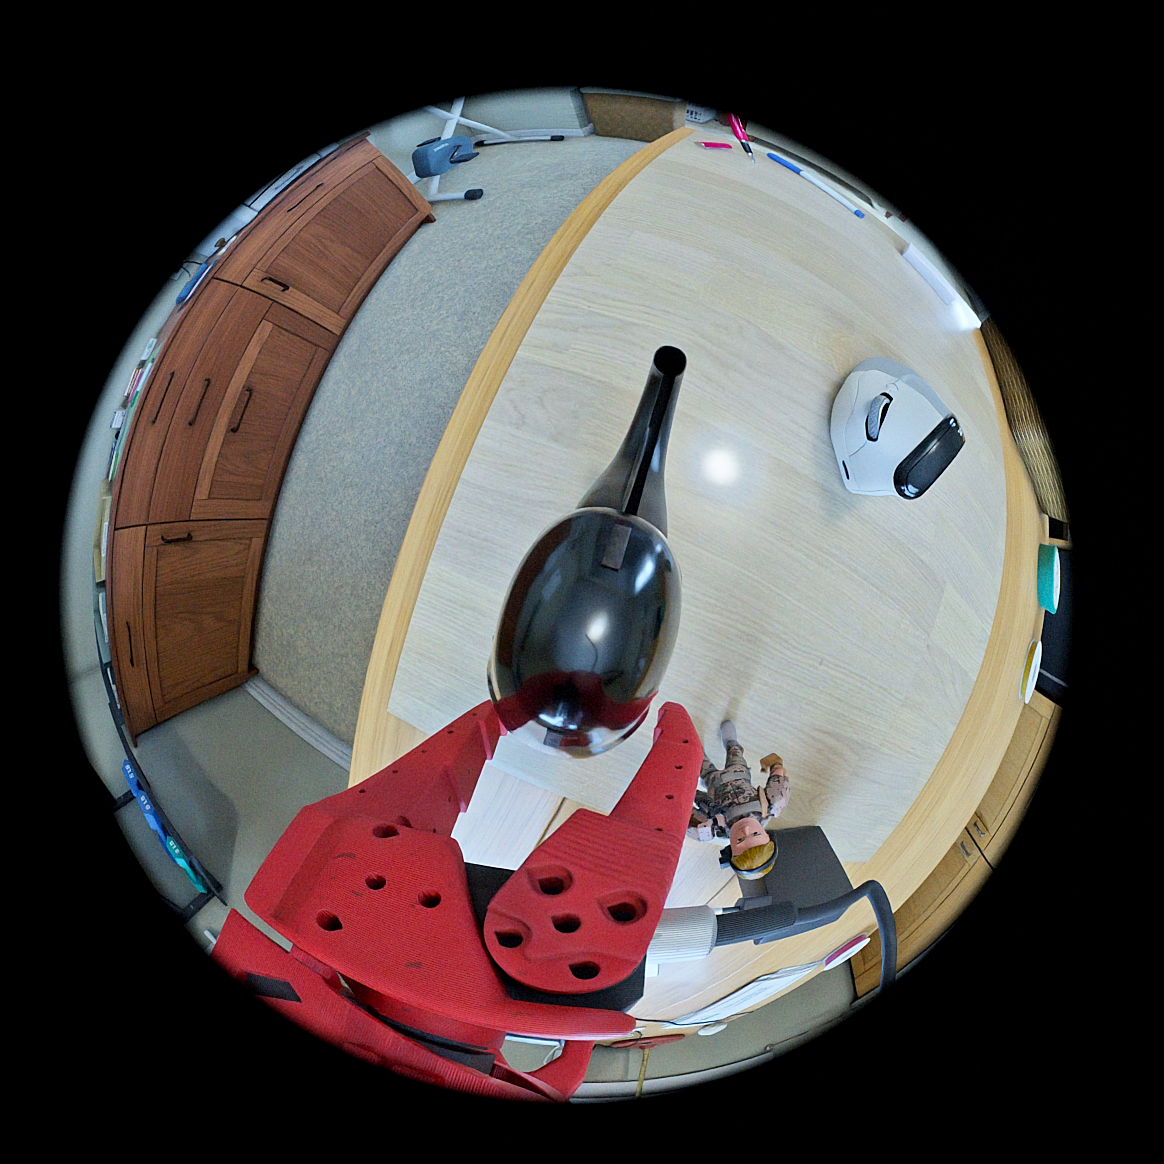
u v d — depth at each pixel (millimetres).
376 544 1008
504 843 225
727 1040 256
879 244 109
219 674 903
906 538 166
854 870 199
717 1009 237
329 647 1075
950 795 177
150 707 529
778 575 180
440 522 201
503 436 188
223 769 695
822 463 169
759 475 175
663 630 72
